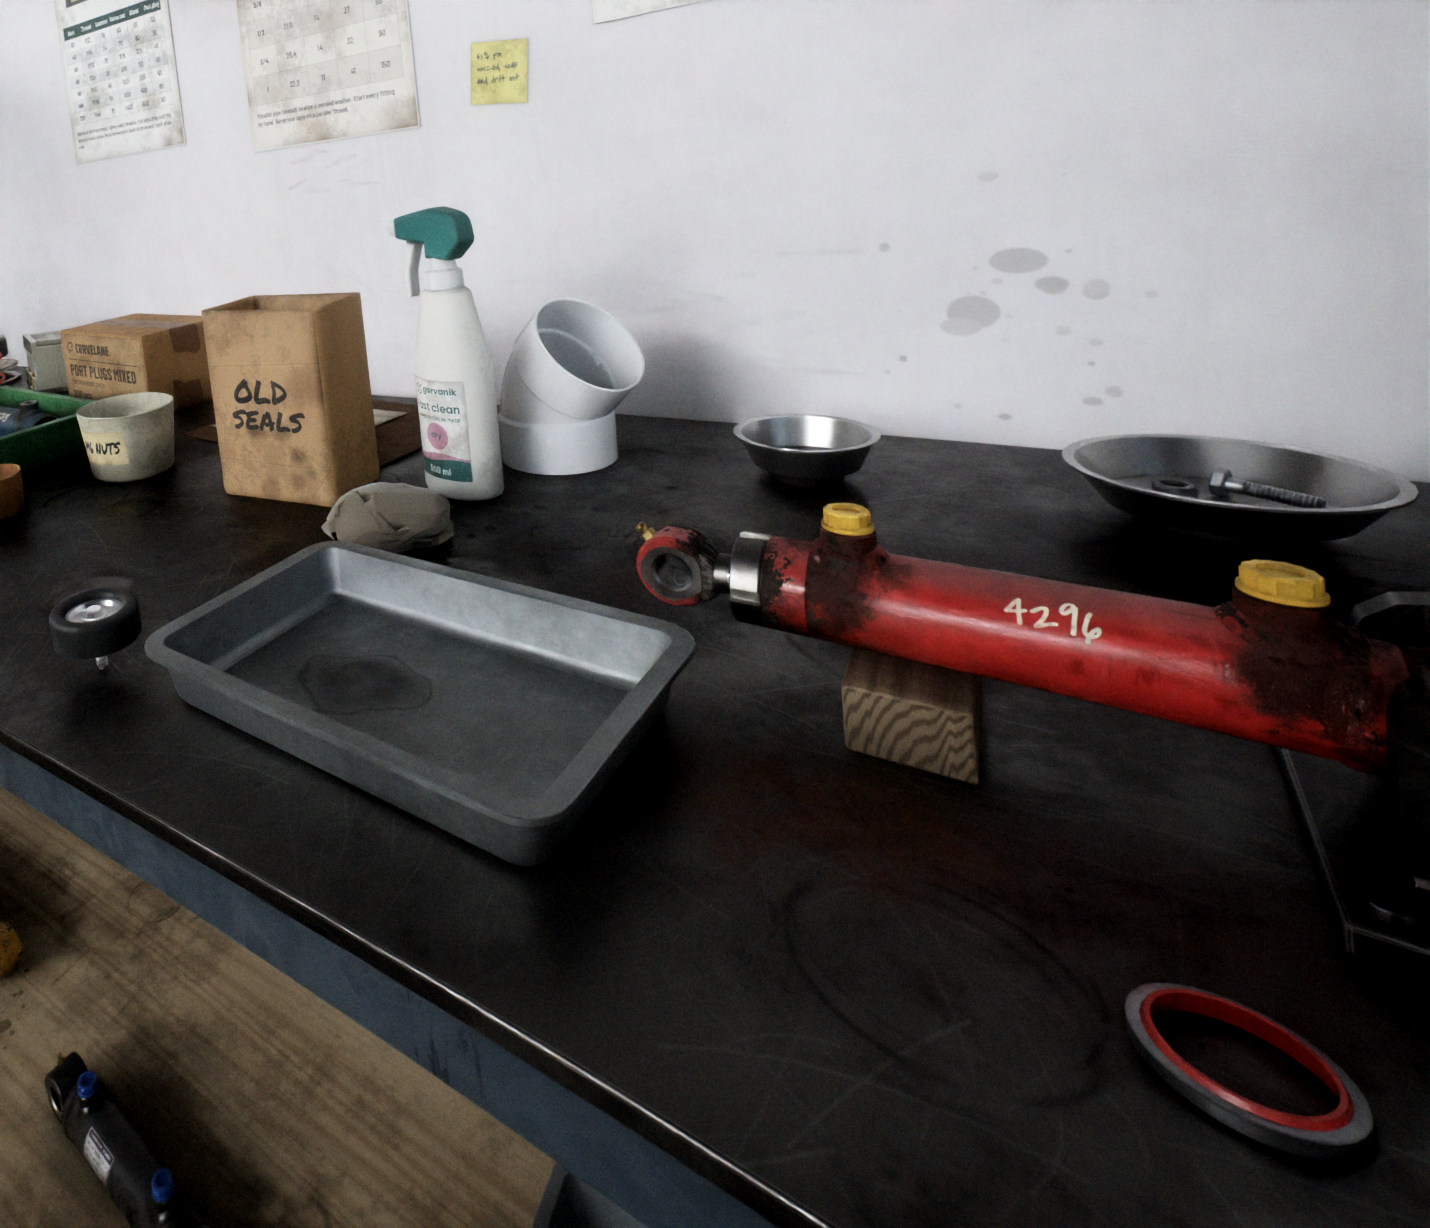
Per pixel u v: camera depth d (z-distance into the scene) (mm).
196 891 461
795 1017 319
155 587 725
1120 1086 292
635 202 1033
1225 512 576
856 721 440
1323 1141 269
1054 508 675
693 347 1016
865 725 437
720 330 994
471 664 552
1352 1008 311
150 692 571
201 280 1526
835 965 336
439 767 407
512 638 563
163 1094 1045
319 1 1272
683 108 982
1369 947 324
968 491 719
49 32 1689
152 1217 885
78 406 1197
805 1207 267
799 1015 319
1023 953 335
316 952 407
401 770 410
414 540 730
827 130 898
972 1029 311
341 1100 1014
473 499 822
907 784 419
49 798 548
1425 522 608
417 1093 1012
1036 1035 307
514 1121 347
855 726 440
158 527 856
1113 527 637
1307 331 719
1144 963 329
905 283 876
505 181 1134
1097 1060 299
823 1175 274
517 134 1114
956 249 846
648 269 1035
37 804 559
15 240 1875
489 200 1153
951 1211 264
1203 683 374
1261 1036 302
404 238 853
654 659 501
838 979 331
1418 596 375
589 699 502
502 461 922
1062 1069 297
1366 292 698
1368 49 679
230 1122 1006
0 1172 989
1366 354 703
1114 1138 279
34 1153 1002
